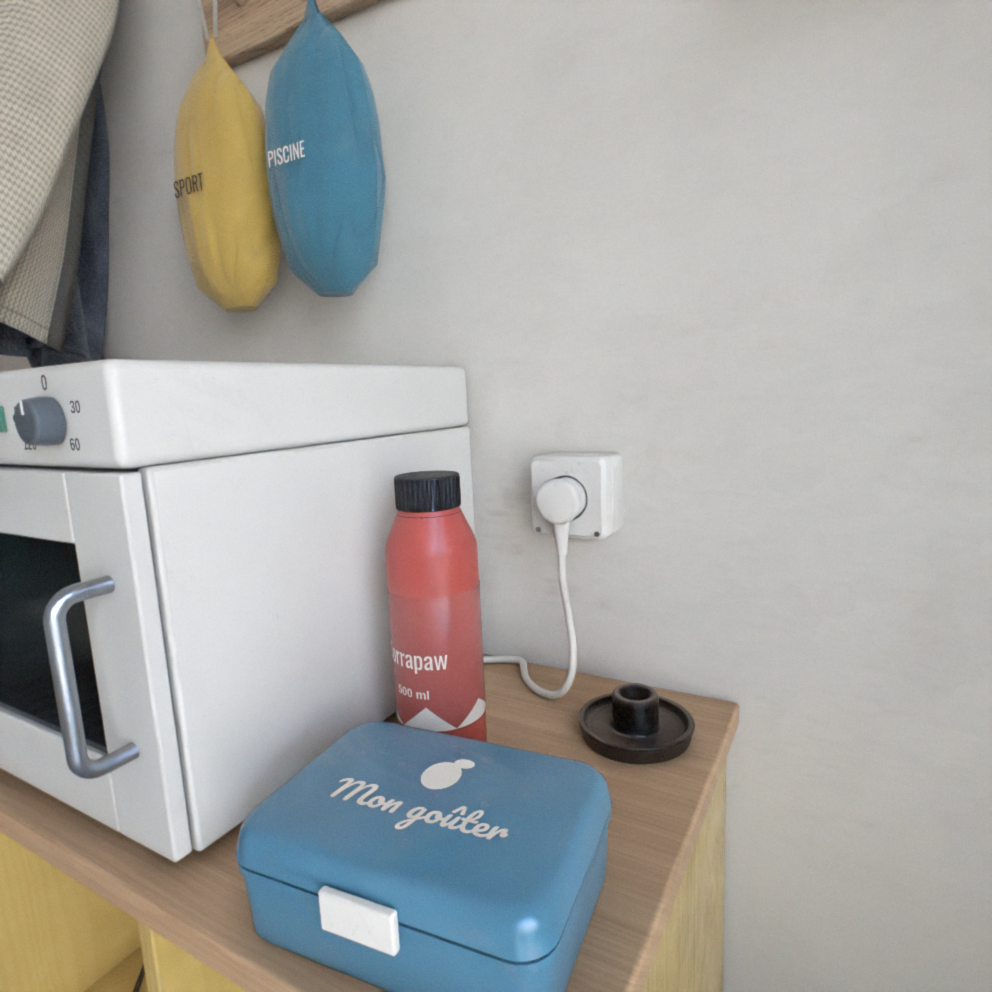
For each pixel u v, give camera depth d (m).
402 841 0.299
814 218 0.464
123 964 0.654
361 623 0.498
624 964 0.303
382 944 0.273
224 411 0.383
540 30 0.541
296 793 0.340
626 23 0.506
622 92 0.516
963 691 0.465
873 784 0.506
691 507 0.543
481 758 0.365
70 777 0.420
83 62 0.643
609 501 0.541
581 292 0.561
